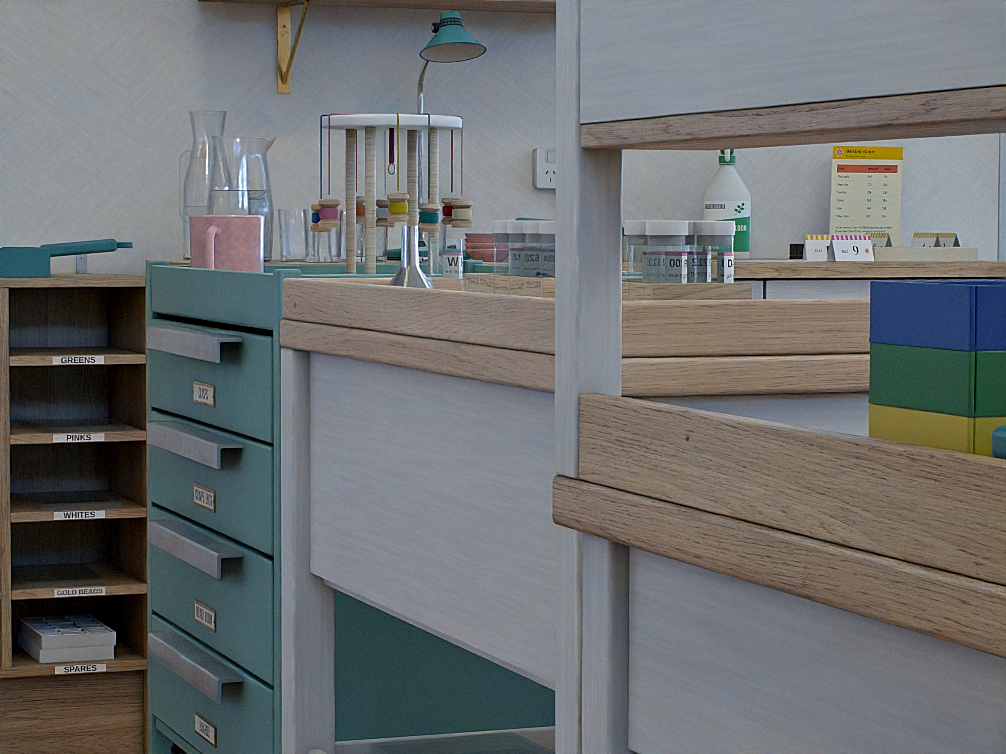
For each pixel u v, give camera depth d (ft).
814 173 16.596
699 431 4.361
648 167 16.187
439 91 15.676
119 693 14.221
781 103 4.051
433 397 6.158
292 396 7.142
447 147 15.714
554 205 15.980
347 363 6.810
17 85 14.782
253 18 15.245
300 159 15.394
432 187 9.090
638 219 16.183
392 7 15.485
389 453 6.486
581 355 4.867
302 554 7.174
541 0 15.140
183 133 15.136
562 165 4.904
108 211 15.007
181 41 15.101
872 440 3.826
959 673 3.726
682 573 4.628
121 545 14.756
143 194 15.074
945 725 3.766
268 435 7.790
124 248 15.052
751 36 4.147
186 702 8.854
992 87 3.468
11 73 14.766
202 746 8.649
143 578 14.228
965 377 3.733
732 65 4.215
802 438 4.004
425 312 6.059
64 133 14.892
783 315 5.321
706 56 4.308
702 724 4.559
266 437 7.812
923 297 3.842
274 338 7.718
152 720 9.382
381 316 6.377
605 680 4.871
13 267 13.823
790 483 4.046
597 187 4.859
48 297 14.873
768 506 4.120
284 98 15.338
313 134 15.413
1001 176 17.066
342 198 15.499
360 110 15.507
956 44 3.549
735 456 4.231
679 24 4.407
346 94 15.471
